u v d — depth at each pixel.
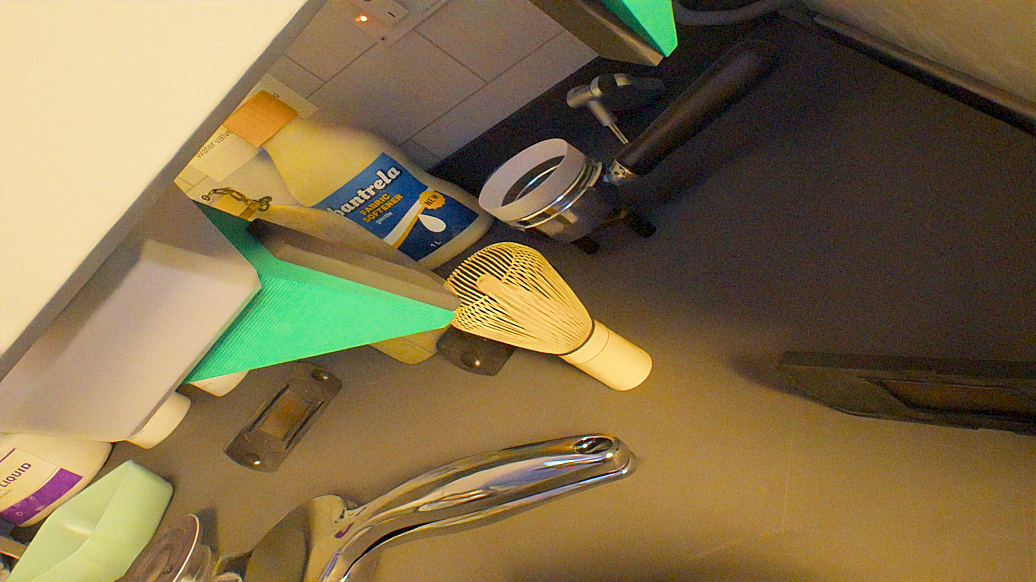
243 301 0.055
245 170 0.695
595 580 0.270
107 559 0.531
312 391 0.543
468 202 0.602
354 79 0.635
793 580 0.224
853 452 0.243
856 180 0.351
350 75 0.633
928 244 0.292
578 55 0.613
